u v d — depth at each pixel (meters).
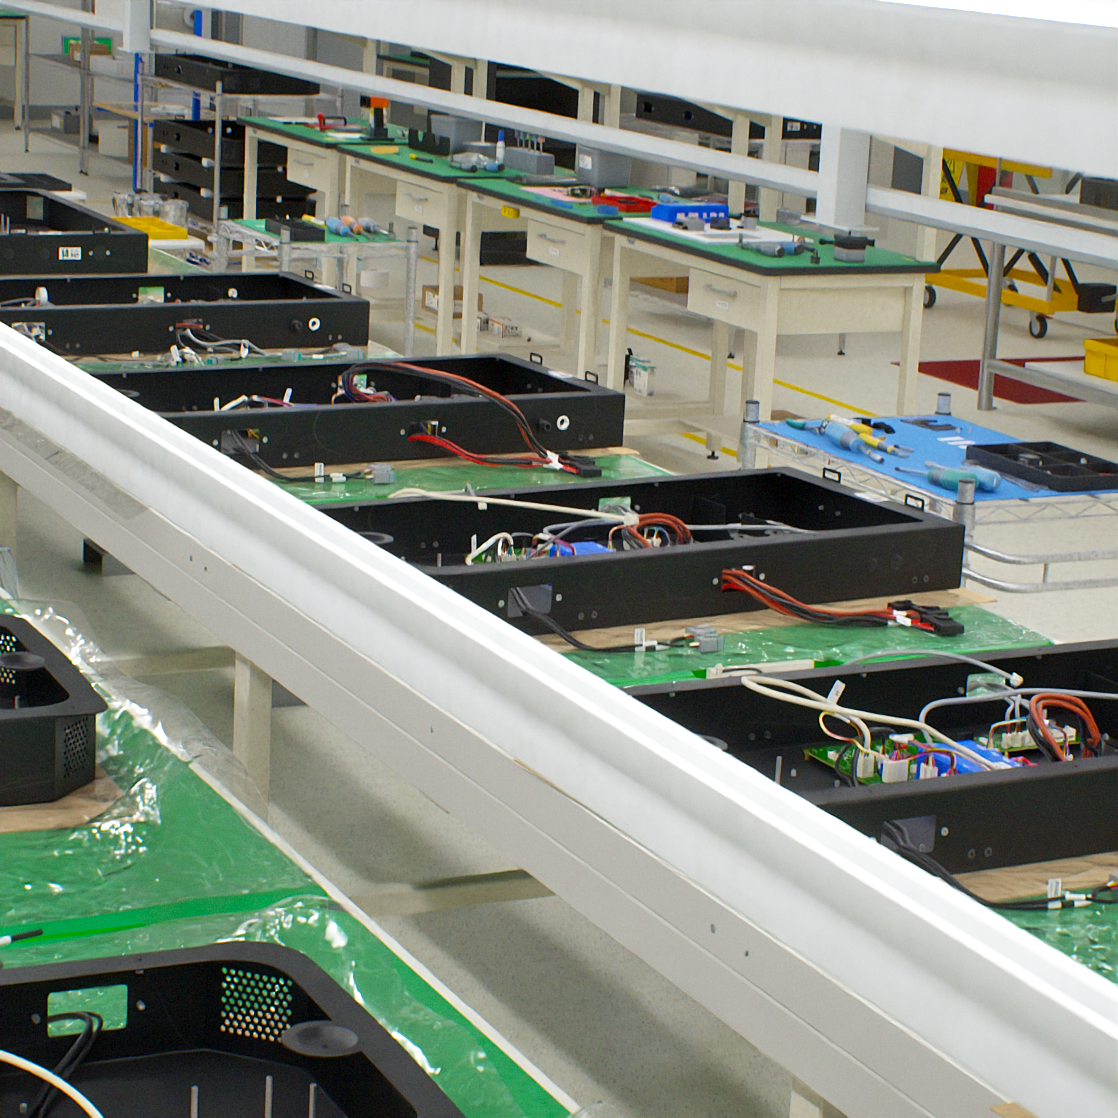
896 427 5.052
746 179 3.342
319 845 5.450
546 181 9.634
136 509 4.675
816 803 2.947
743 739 3.436
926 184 8.101
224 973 2.479
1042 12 0.949
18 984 2.375
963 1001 0.883
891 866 0.947
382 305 11.055
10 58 18.841
